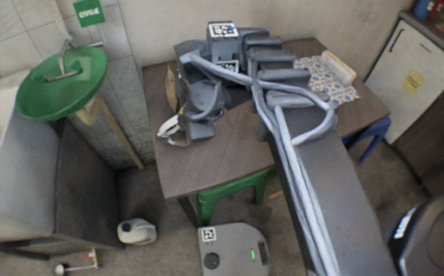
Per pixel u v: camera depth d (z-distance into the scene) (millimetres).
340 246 98
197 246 977
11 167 383
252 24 800
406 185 1167
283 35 896
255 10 755
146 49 724
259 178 826
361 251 94
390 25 1101
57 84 527
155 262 905
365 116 633
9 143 398
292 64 222
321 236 97
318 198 118
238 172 506
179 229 1034
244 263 803
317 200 118
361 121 618
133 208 1092
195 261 924
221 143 560
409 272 81
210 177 495
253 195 1177
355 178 126
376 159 1321
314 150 142
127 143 1004
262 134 193
